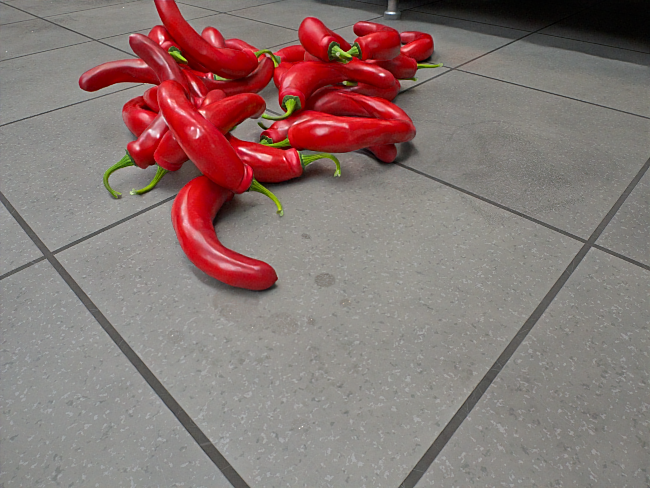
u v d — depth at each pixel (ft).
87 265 1.061
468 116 1.721
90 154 1.510
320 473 0.678
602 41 2.549
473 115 1.728
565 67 2.181
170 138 1.216
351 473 0.677
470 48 2.447
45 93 1.982
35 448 0.711
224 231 1.160
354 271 1.034
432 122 1.680
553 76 2.077
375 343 0.871
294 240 1.127
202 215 1.065
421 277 1.016
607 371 0.813
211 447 0.711
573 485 0.658
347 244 1.112
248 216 1.212
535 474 0.672
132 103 1.614
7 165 1.458
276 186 1.332
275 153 1.288
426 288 0.988
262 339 0.882
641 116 1.711
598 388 0.785
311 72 1.494
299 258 1.073
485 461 0.688
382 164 1.430
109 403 0.774
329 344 0.870
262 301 0.963
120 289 0.996
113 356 0.853
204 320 0.922
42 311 0.946
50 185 1.354
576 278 1.007
